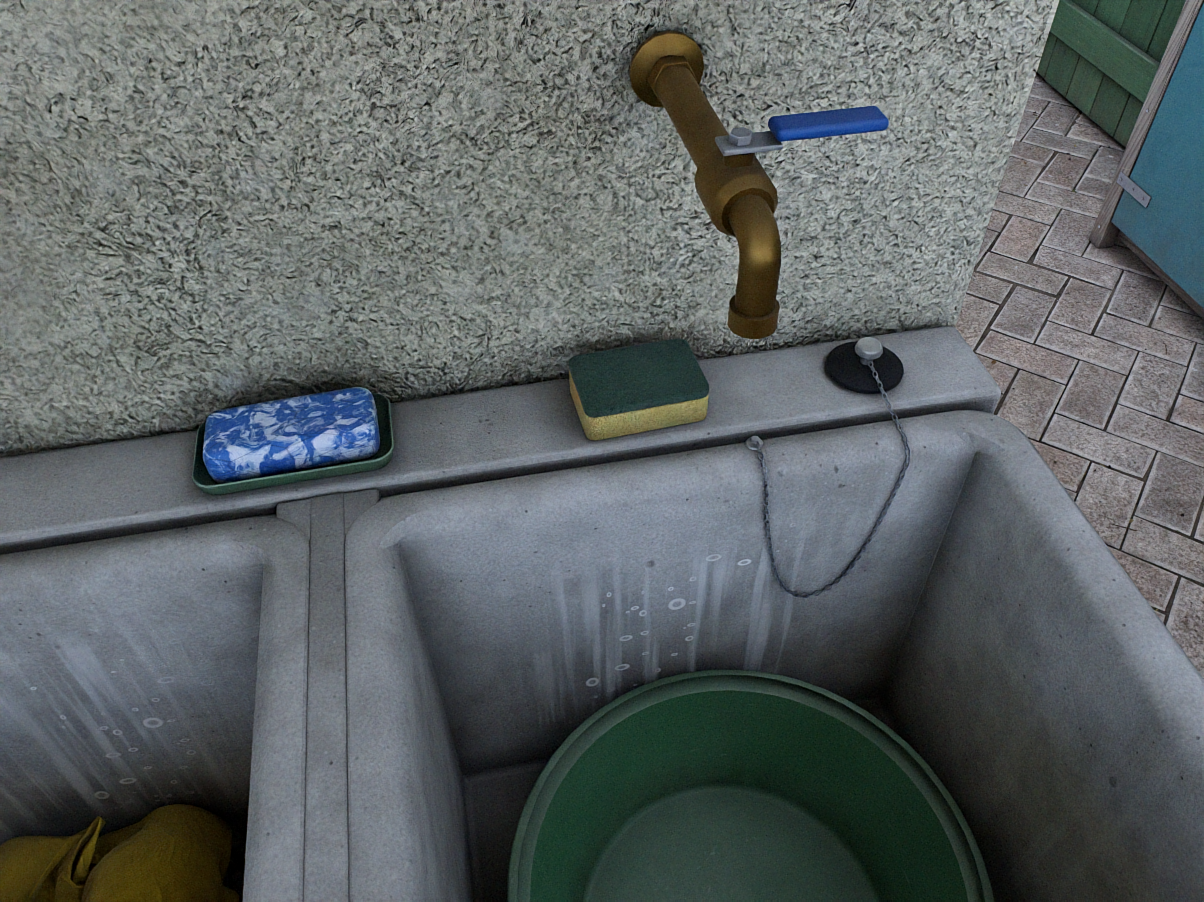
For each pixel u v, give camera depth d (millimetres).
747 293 480
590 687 840
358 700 561
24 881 764
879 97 653
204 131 580
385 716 556
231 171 600
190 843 774
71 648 672
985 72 655
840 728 816
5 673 677
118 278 640
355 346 714
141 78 551
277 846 502
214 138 584
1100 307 2221
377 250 663
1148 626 591
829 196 703
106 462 701
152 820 806
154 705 736
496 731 860
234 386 718
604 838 847
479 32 571
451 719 832
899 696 915
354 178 621
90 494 679
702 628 810
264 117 582
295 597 614
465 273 690
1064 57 2903
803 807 873
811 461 701
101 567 637
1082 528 646
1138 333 2151
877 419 739
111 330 665
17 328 649
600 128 629
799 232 721
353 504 672
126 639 677
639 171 658
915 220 732
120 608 654
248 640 704
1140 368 2067
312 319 692
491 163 632
